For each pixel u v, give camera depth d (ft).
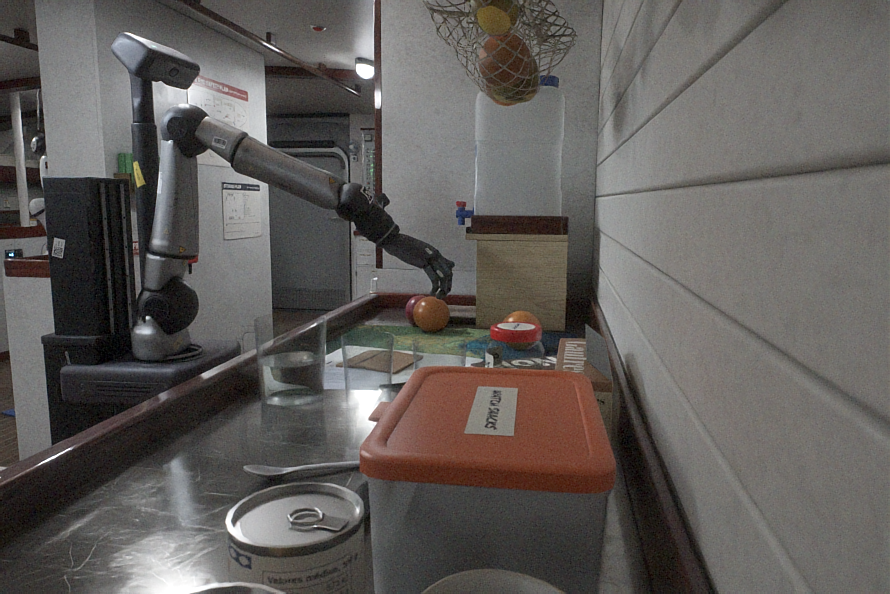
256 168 3.963
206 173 10.252
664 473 1.637
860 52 0.646
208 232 10.366
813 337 0.743
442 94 5.238
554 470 1.298
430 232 5.416
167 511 1.883
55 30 7.815
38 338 8.475
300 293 22.127
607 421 2.065
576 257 5.233
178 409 2.564
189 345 4.422
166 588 1.511
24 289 8.407
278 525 1.124
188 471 2.161
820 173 0.760
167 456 2.286
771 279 0.894
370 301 5.189
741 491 1.015
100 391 3.962
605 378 2.087
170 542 1.713
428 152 5.325
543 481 1.300
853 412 0.651
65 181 3.931
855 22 0.659
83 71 7.826
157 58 4.238
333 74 13.020
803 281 0.778
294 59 11.153
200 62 9.981
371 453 1.370
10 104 15.227
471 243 5.368
